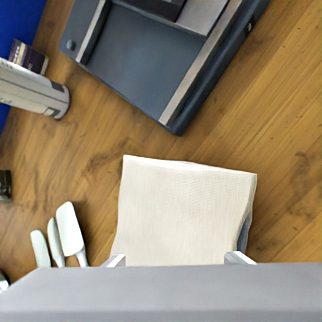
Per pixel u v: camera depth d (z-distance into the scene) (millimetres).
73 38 365
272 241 211
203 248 204
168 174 228
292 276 53
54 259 411
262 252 215
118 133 332
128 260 255
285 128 209
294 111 205
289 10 212
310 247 194
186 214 215
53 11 449
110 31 316
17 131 517
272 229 211
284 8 214
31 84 344
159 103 262
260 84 223
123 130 326
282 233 206
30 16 461
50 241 397
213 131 249
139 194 249
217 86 248
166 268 61
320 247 190
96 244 348
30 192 471
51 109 386
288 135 207
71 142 397
